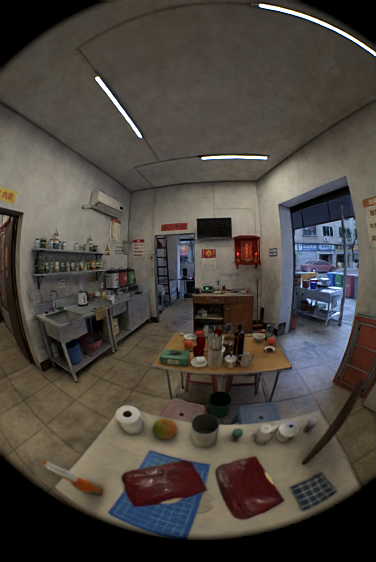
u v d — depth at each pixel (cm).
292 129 141.3
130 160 224.3
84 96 71.3
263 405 72.1
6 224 134.7
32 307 112.1
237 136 177.6
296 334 248.0
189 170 279.4
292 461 16.5
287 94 86.4
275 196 258.4
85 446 37.1
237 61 58.3
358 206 110.0
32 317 109.2
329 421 55.2
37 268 121.0
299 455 18.0
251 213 316.5
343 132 95.4
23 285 102.7
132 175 277.1
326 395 88.3
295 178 202.9
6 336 115.2
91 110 95.9
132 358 191.9
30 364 96.9
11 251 99.2
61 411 60.3
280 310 254.9
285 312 258.5
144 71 65.9
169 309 456.9
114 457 19.4
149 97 102.7
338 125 97.1
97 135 142.8
